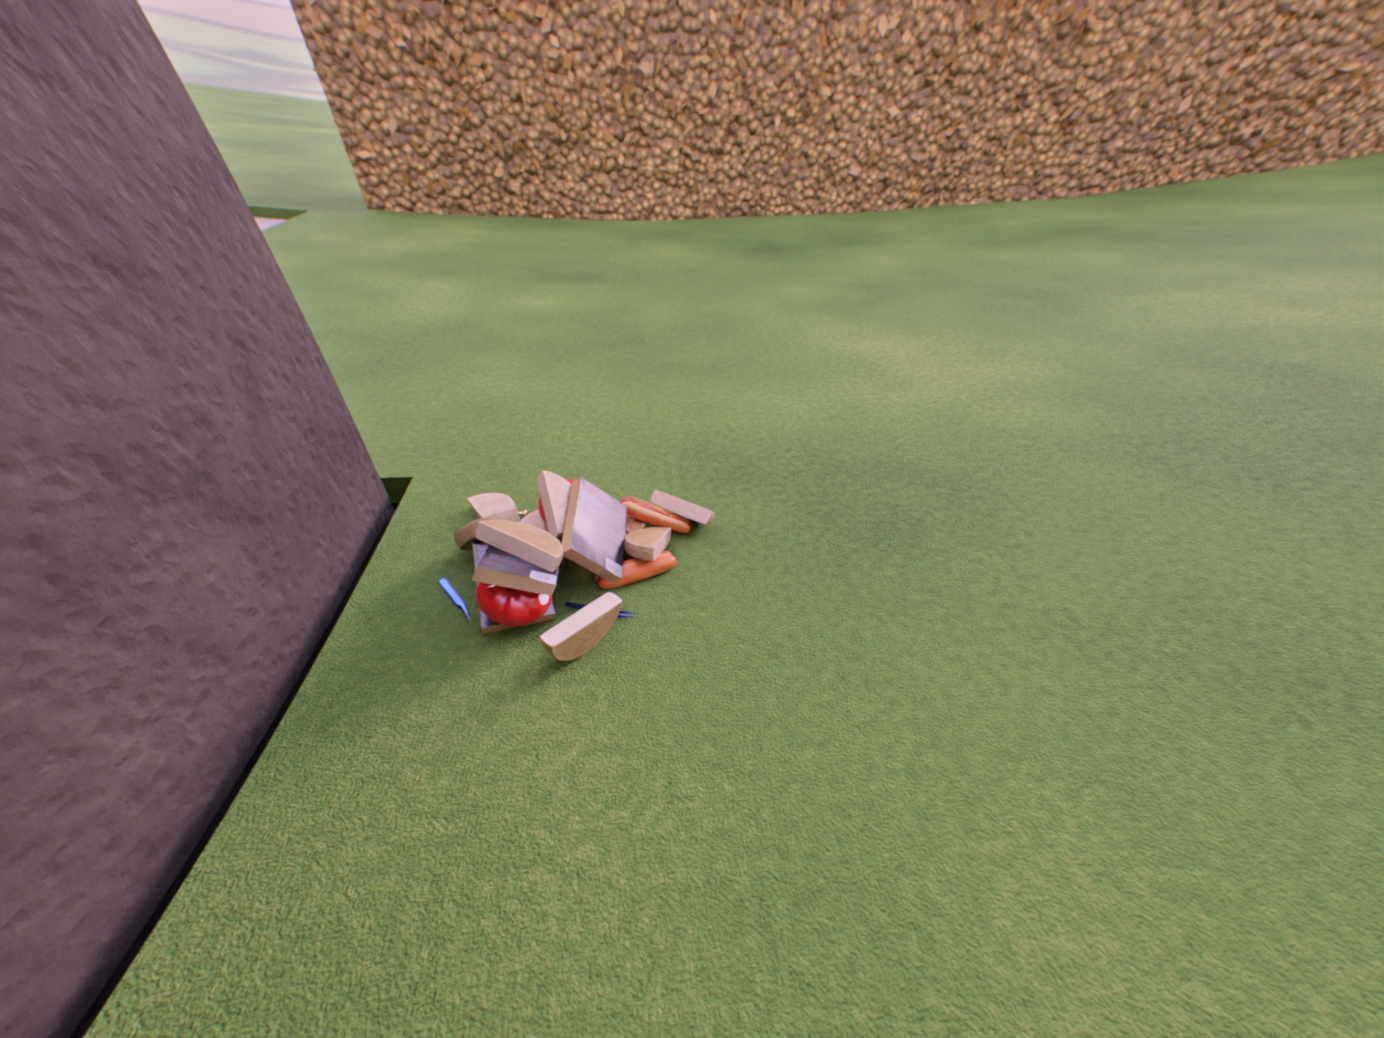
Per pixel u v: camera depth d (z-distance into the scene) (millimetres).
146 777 626
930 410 1510
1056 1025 529
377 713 755
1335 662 854
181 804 666
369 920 577
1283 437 1360
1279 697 804
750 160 3687
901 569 993
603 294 2390
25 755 526
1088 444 1352
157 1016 538
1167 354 1777
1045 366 1736
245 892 602
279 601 829
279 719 842
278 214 3477
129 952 642
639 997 528
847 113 3606
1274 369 1658
